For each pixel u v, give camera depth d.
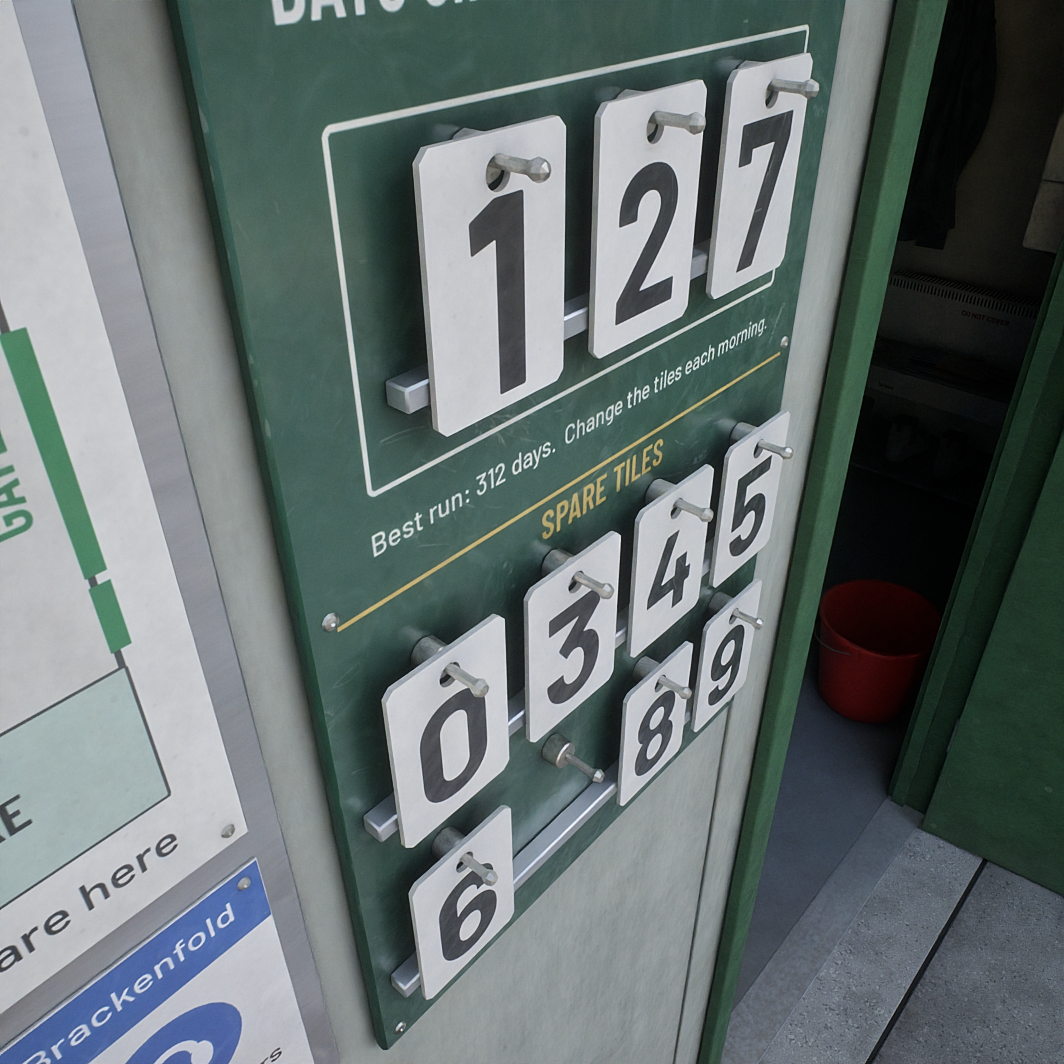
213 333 0.286
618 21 0.353
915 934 1.797
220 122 0.251
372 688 0.393
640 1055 0.994
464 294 0.323
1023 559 1.574
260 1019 0.425
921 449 3.116
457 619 0.421
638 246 0.390
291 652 0.364
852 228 0.606
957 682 1.818
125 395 0.264
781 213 0.472
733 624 0.641
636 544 0.491
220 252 0.271
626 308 0.400
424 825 0.436
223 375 0.294
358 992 0.501
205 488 0.305
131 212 0.253
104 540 0.274
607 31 0.350
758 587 0.650
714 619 0.613
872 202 0.587
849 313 0.629
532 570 0.453
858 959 1.756
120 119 0.242
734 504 0.565
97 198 0.238
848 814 2.024
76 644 0.280
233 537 0.321
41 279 0.233
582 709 0.551
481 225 0.317
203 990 0.386
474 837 0.477
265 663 0.355
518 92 0.328
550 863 0.601
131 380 0.263
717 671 0.652
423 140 0.305
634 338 0.414
